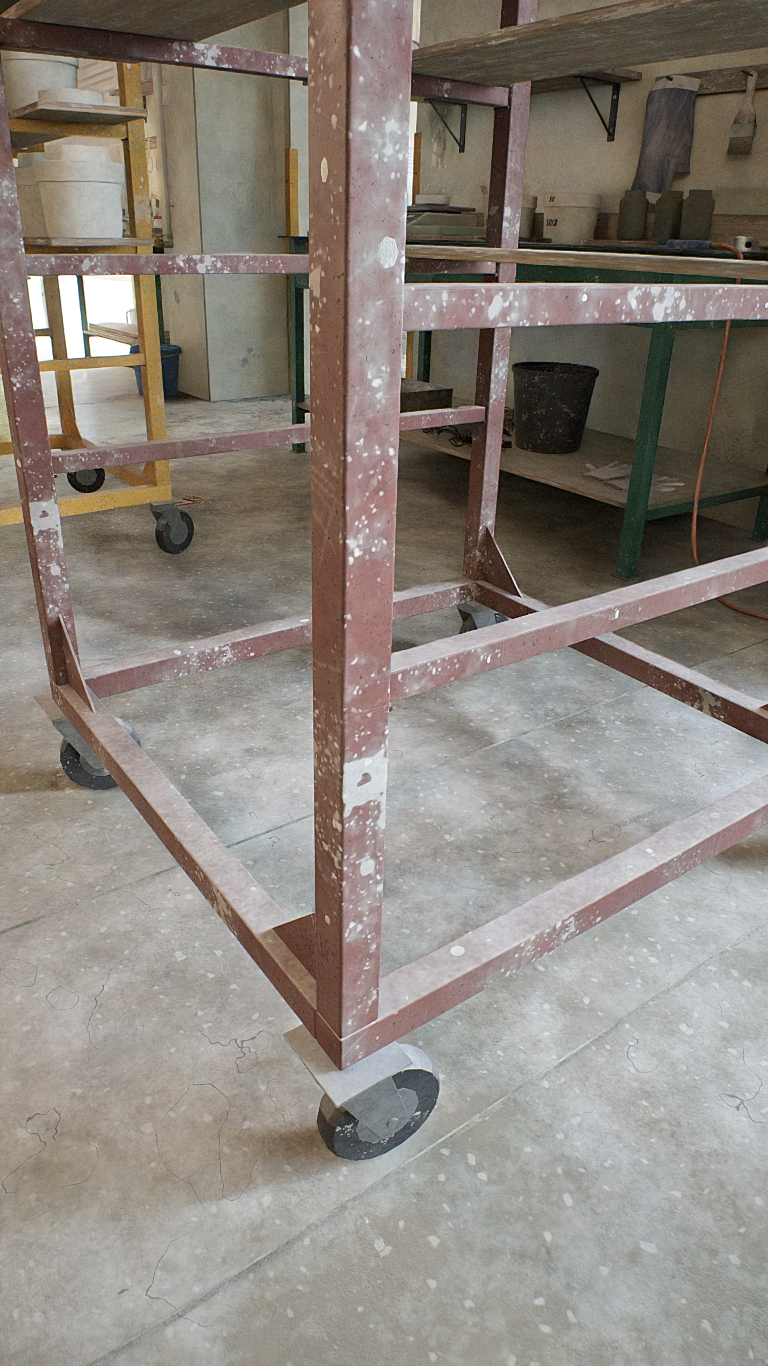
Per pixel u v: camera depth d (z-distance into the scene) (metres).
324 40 0.423
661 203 2.456
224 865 0.920
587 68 1.149
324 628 0.570
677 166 2.559
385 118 0.435
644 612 0.749
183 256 1.144
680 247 2.059
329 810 0.630
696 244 2.026
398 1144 0.843
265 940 0.824
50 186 1.776
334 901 0.662
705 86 2.460
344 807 0.615
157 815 1.000
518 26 0.992
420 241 2.619
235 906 0.864
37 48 0.967
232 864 0.922
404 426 1.461
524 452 2.729
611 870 0.927
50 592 1.210
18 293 1.040
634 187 2.661
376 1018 0.739
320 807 0.641
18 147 2.379
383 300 0.476
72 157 1.762
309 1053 0.757
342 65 0.417
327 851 0.650
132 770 1.077
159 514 2.339
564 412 2.644
